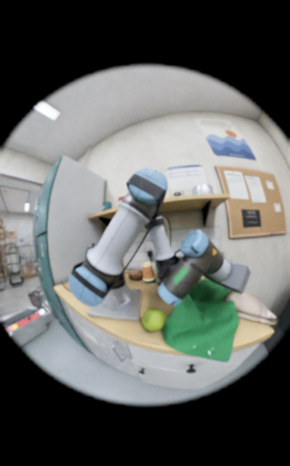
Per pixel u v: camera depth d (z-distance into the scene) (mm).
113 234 165
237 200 448
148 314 193
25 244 2356
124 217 165
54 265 375
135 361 153
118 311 248
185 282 156
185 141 563
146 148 691
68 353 264
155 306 292
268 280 328
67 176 441
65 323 376
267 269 346
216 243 523
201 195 376
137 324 207
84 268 154
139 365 148
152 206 173
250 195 400
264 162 287
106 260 162
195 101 315
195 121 491
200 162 541
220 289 282
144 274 497
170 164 624
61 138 594
